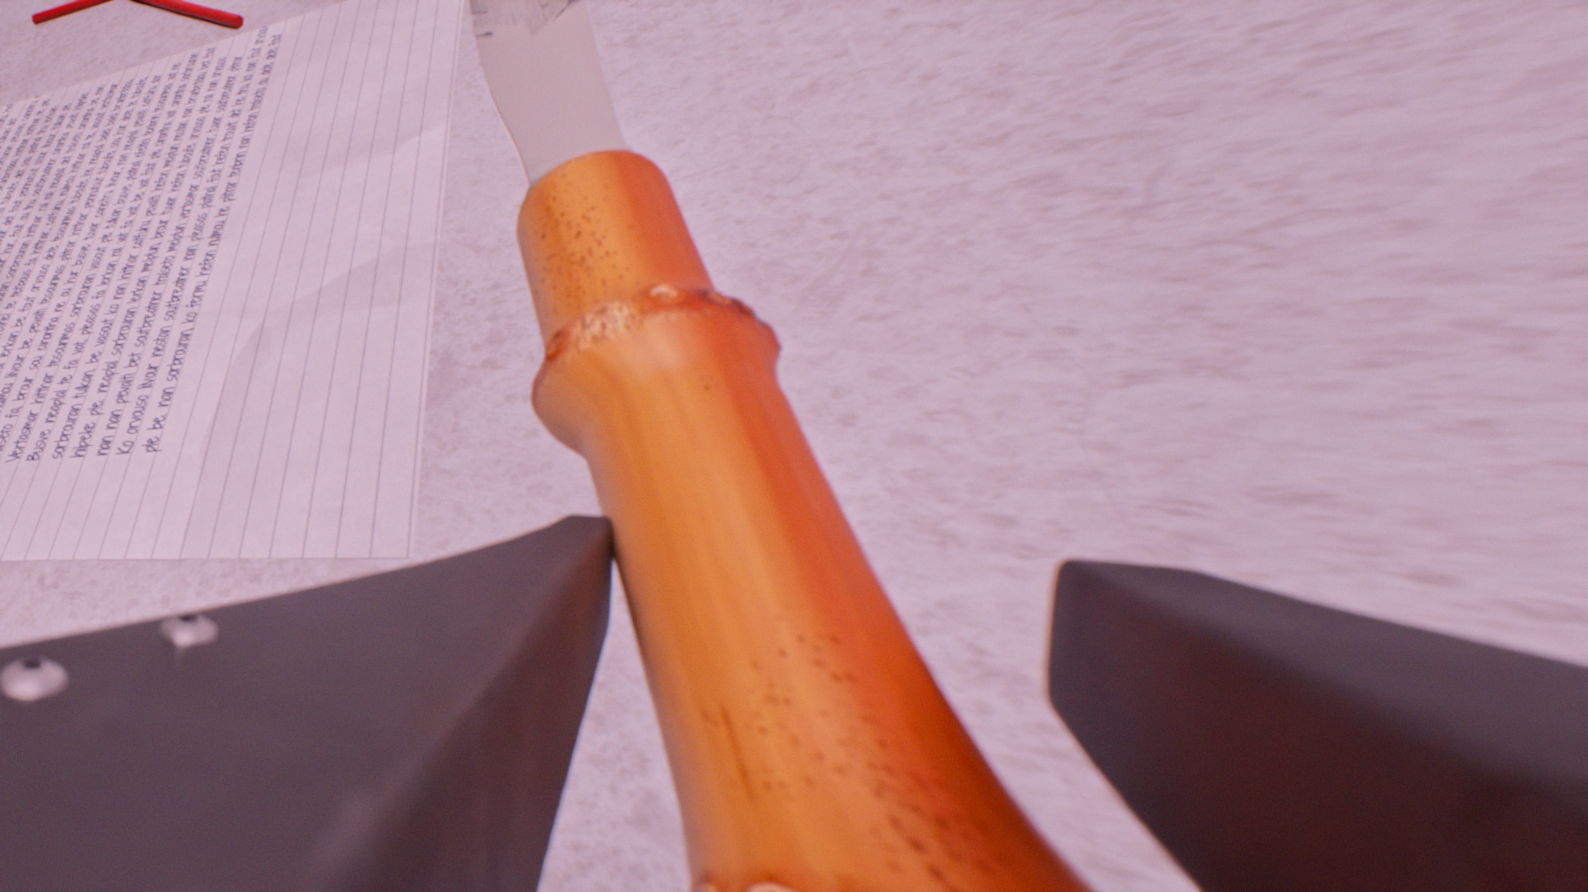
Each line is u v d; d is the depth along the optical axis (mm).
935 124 240
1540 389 175
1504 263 188
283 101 379
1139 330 193
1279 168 207
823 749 65
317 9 420
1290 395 181
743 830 65
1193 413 182
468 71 338
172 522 252
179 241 343
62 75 494
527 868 53
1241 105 218
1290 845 53
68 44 519
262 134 369
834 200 236
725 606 72
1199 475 175
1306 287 191
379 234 298
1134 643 63
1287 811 53
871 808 62
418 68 353
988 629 167
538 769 55
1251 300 192
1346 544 166
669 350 86
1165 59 231
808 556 73
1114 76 232
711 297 88
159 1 492
